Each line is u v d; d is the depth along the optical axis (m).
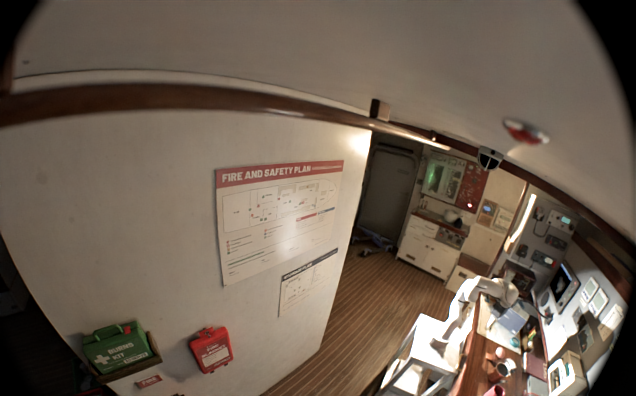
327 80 0.366
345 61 0.207
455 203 2.715
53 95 0.089
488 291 0.832
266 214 0.720
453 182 2.692
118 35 0.120
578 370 0.283
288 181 0.742
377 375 1.496
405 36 0.103
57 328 0.270
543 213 0.940
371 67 0.204
